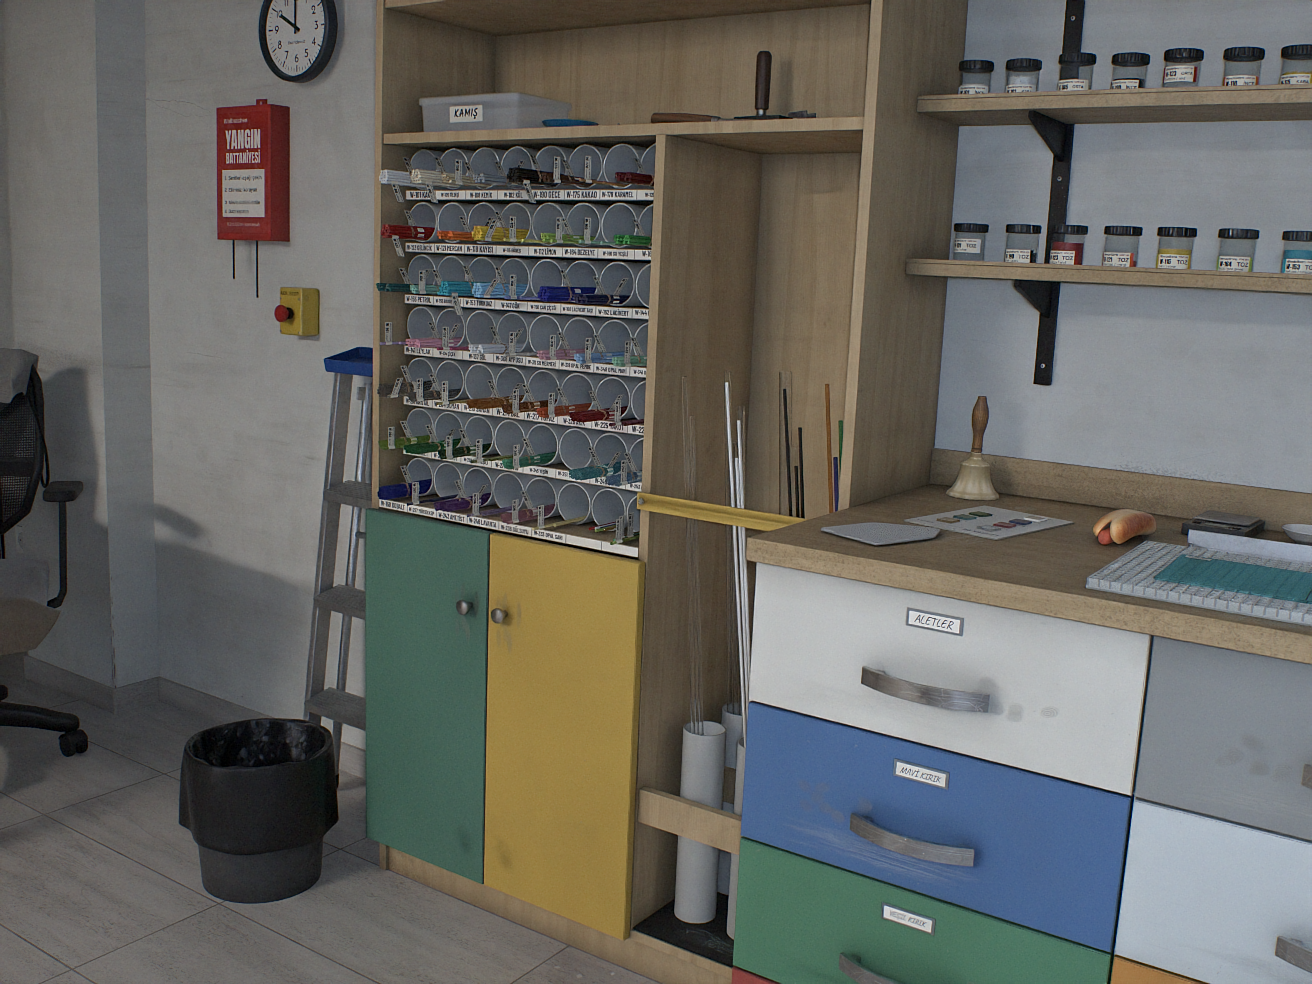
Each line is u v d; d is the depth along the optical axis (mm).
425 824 2428
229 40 3005
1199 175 1837
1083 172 1931
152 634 3449
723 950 2131
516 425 2359
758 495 2300
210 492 3252
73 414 3323
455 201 2362
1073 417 1986
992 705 1480
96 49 3083
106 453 3261
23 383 3109
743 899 1715
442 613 2332
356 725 2748
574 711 2180
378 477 2413
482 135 2173
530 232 2224
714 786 2179
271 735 2603
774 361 2248
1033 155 1971
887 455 1951
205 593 3316
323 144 2864
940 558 1538
